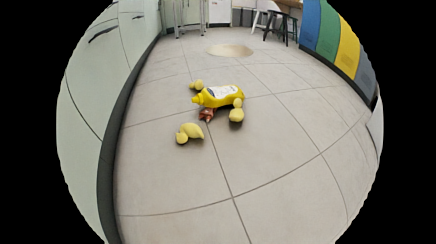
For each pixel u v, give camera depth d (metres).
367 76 0.443
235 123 0.436
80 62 0.122
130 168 0.320
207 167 0.335
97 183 0.204
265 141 0.387
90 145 0.174
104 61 0.243
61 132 0.074
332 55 0.832
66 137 0.092
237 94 0.454
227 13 1.860
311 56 1.132
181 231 0.222
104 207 0.186
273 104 0.503
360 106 0.557
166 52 1.007
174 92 0.560
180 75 0.669
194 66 0.743
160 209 0.254
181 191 0.290
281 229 0.217
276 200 0.270
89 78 0.178
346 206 0.197
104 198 0.206
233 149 0.371
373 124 0.333
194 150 0.369
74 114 0.127
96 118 0.213
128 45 0.423
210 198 0.281
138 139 0.390
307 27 0.959
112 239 0.124
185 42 1.225
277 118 0.452
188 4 1.503
